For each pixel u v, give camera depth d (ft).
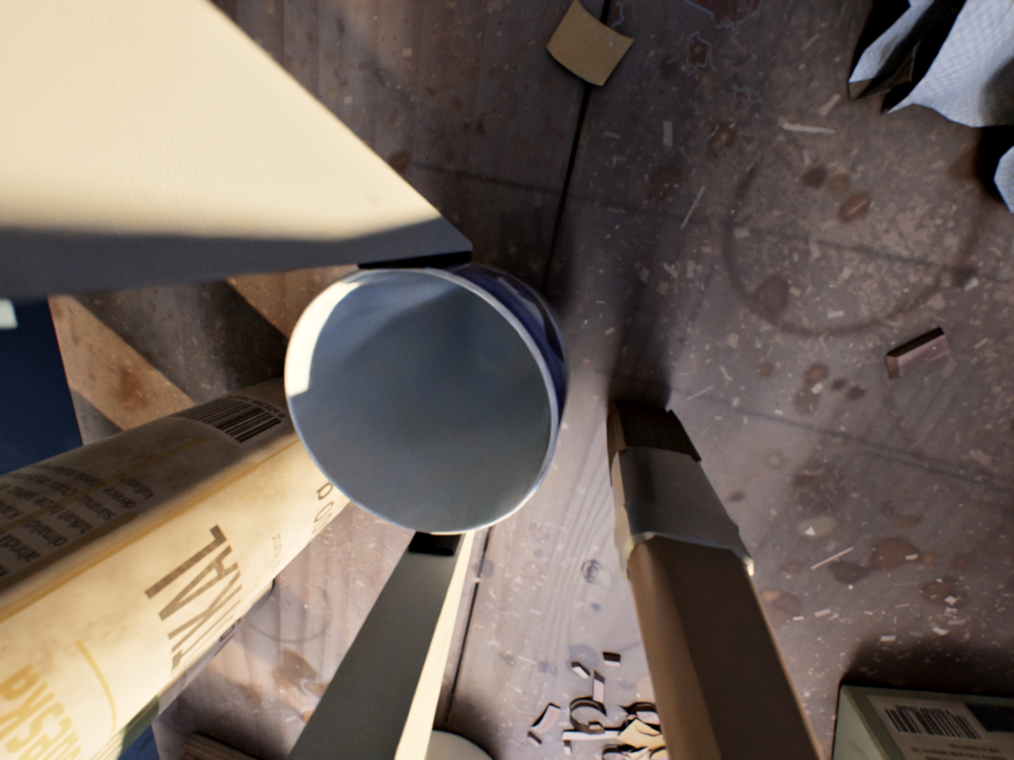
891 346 0.396
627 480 0.291
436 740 0.744
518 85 0.387
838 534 0.472
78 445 0.803
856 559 0.477
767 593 0.518
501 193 0.423
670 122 0.372
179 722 0.979
